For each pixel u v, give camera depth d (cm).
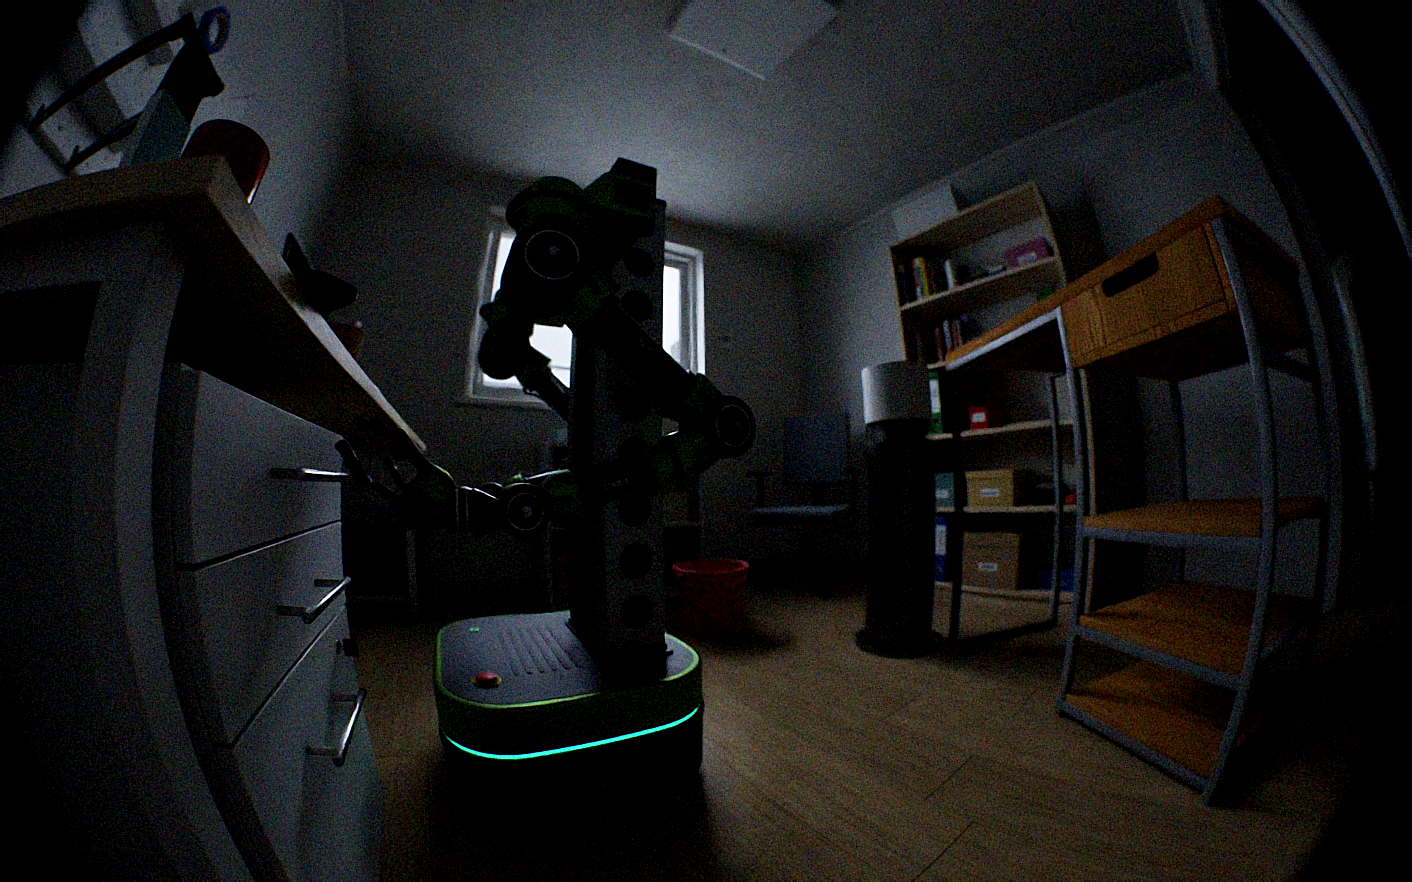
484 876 37.6
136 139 11.8
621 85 152.3
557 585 183.6
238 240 14.7
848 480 243.0
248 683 18.5
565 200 55.3
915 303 196.4
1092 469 121.2
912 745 71.4
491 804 47.4
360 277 171.7
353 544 148.1
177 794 7.0
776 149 196.9
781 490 291.6
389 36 98.1
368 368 173.6
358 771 37.4
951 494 179.9
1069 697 63.9
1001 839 37.9
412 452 47.5
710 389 68.6
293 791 19.4
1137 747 40.5
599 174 216.9
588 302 58.7
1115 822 29.6
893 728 79.7
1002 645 113.2
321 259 155.3
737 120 176.6
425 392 187.9
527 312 61.4
